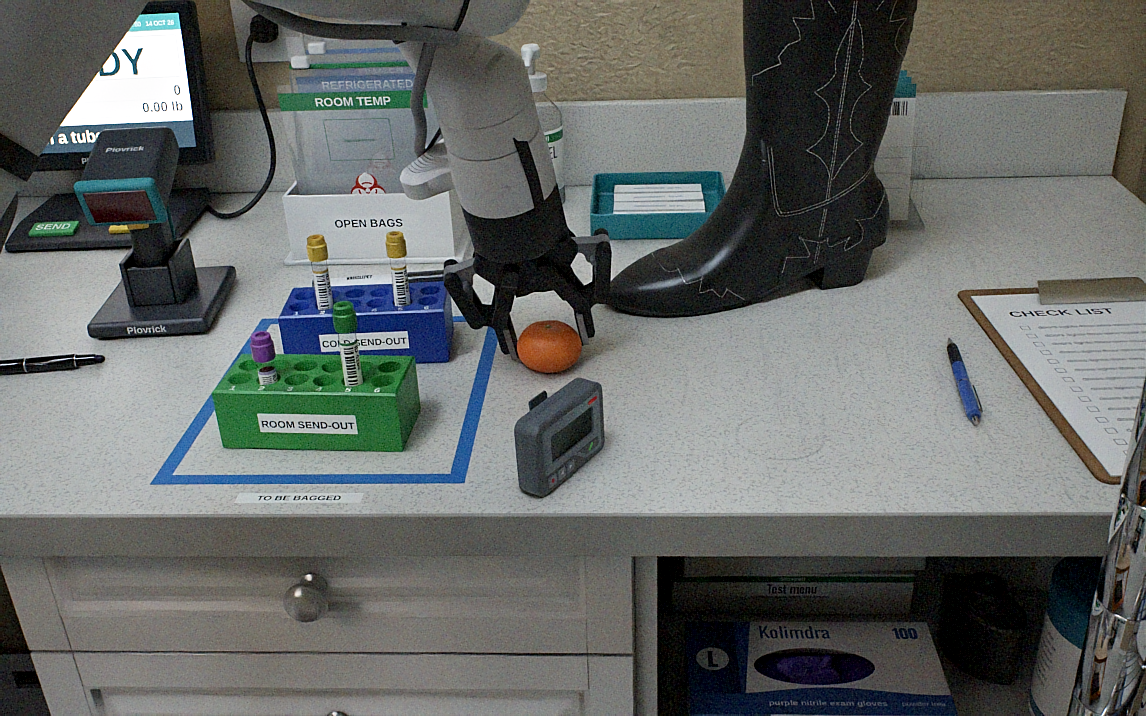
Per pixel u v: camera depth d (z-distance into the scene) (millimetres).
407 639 888
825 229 1023
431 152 852
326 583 866
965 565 1232
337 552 775
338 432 827
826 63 933
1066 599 993
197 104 1227
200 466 824
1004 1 1252
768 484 776
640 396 892
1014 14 1258
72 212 1272
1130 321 968
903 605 1211
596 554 765
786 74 942
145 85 1223
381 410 815
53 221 1250
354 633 887
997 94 1282
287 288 1112
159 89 1224
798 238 1021
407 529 763
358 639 890
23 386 947
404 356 860
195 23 1213
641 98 1323
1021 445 808
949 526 740
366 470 811
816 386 896
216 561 868
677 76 1309
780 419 853
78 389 938
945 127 1301
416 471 807
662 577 1289
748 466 797
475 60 754
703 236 1036
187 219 1257
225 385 829
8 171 428
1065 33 1265
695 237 1046
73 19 423
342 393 812
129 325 1012
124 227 1224
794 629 1108
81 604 895
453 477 798
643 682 923
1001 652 1098
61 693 933
